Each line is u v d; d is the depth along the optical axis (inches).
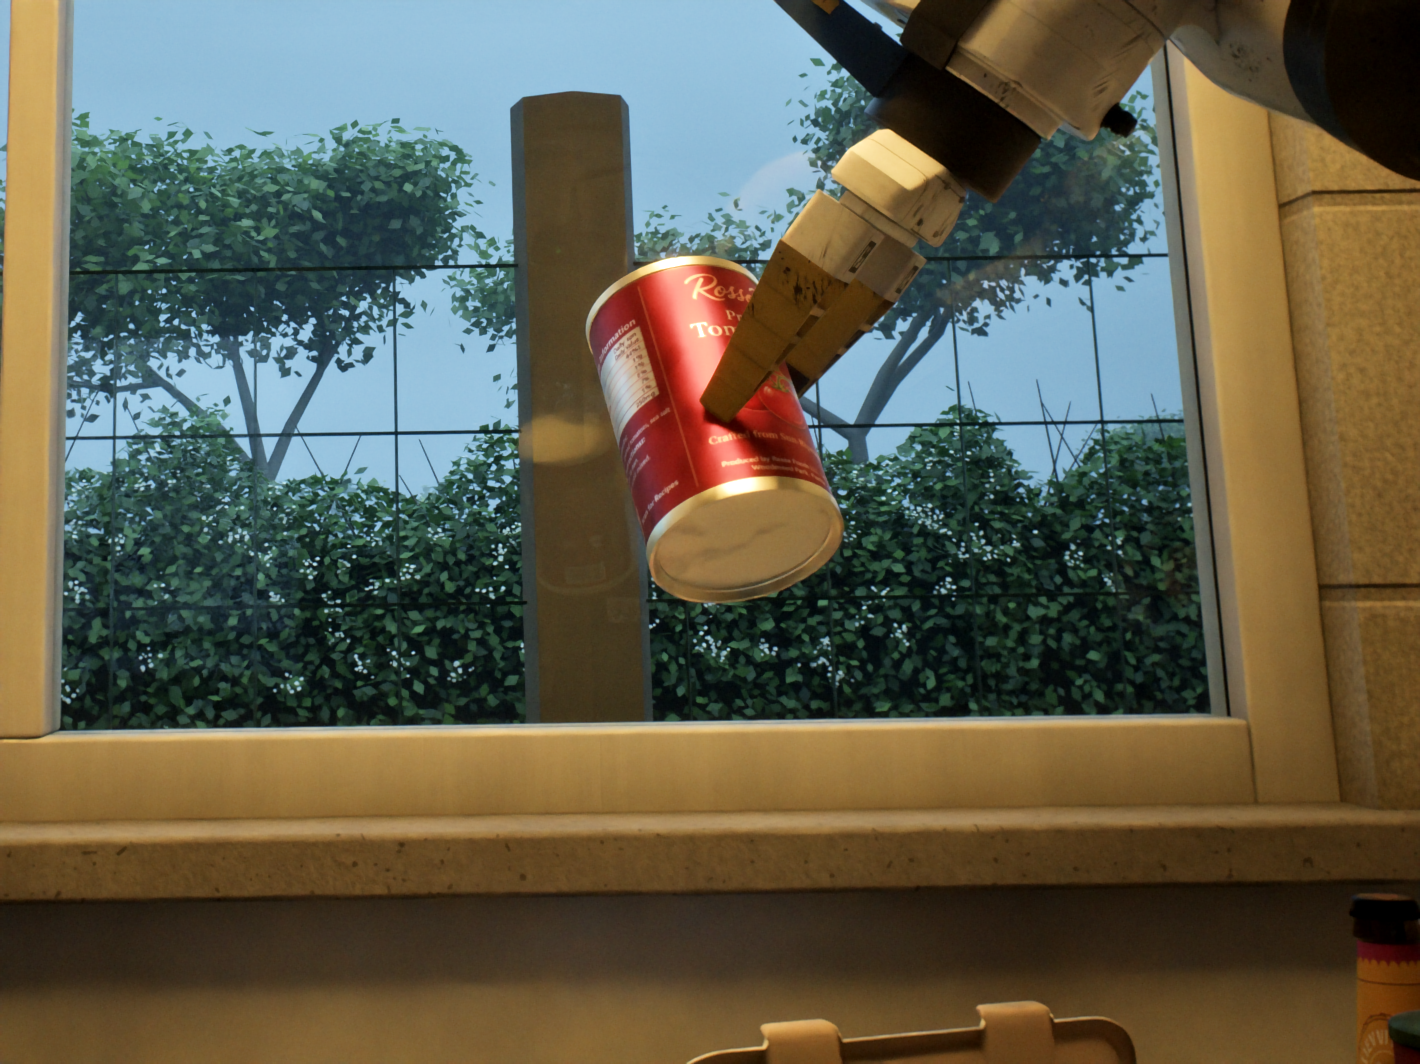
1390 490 44.96
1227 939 42.68
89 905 42.99
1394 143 28.79
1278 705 45.73
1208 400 47.73
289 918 42.91
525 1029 42.42
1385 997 35.01
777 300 30.42
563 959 42.70
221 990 42.62
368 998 42.57
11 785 45.58
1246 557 46.41
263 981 42.65
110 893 42.11
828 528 31.71
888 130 31.42
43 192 48.38
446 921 42.87
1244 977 42.52
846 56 32.72
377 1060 42.31
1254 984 42.49
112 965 42.74
